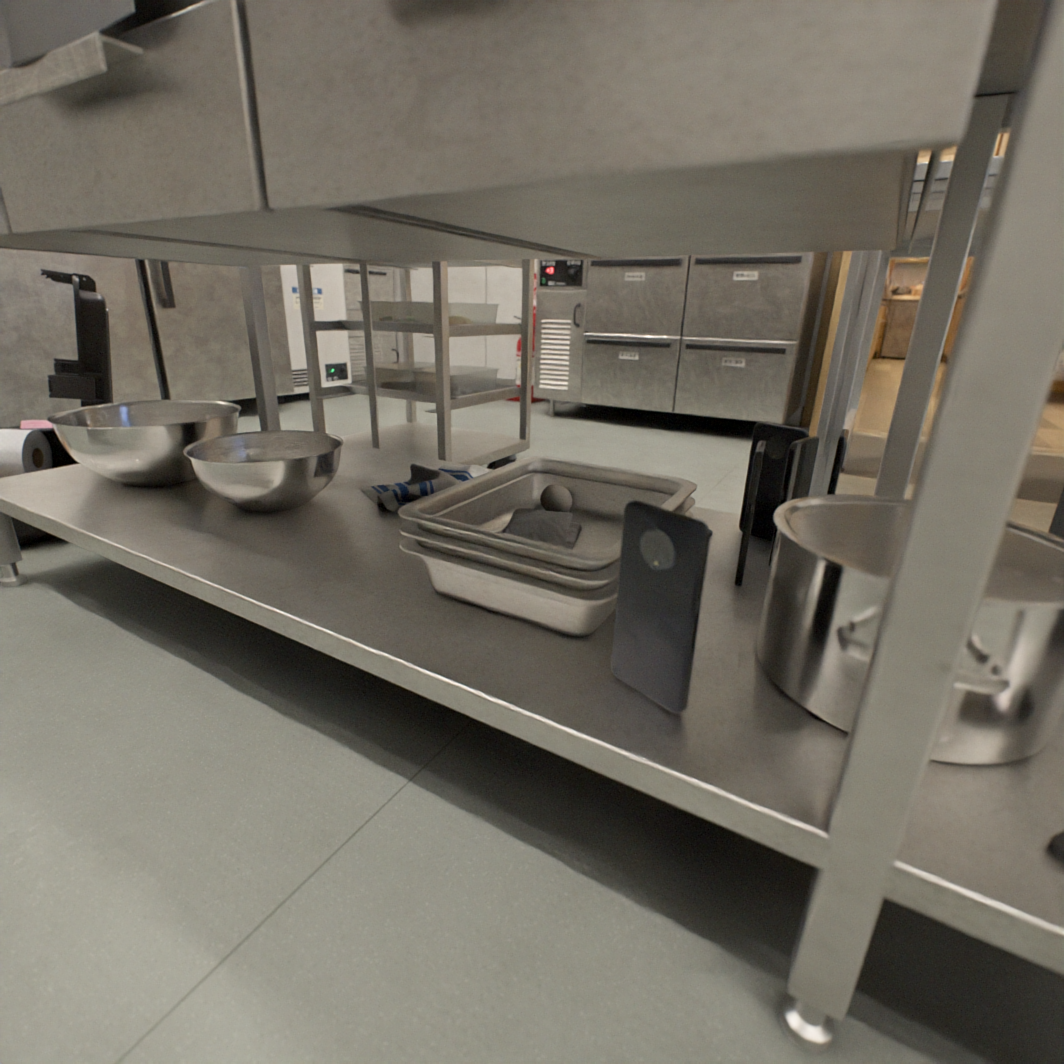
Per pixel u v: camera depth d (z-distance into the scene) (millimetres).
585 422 2866
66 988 461
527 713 484
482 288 3602
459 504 725
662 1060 425
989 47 547
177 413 1199
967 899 340
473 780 673
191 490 1033
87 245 915
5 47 524
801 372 2639
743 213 487
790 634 499
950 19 228
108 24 443
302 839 594
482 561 609
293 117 407
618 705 495
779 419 2397
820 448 1217
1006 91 651
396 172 377
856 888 374
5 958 481
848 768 355
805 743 456
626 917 525
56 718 757
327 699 806
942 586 301
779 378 2353
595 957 492
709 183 379
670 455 2240
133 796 641
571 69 304
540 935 508
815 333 2754
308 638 617
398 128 367
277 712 778
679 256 2416
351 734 741
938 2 228
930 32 232
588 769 694
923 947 506
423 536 622
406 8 341
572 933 510
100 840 588
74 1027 436
